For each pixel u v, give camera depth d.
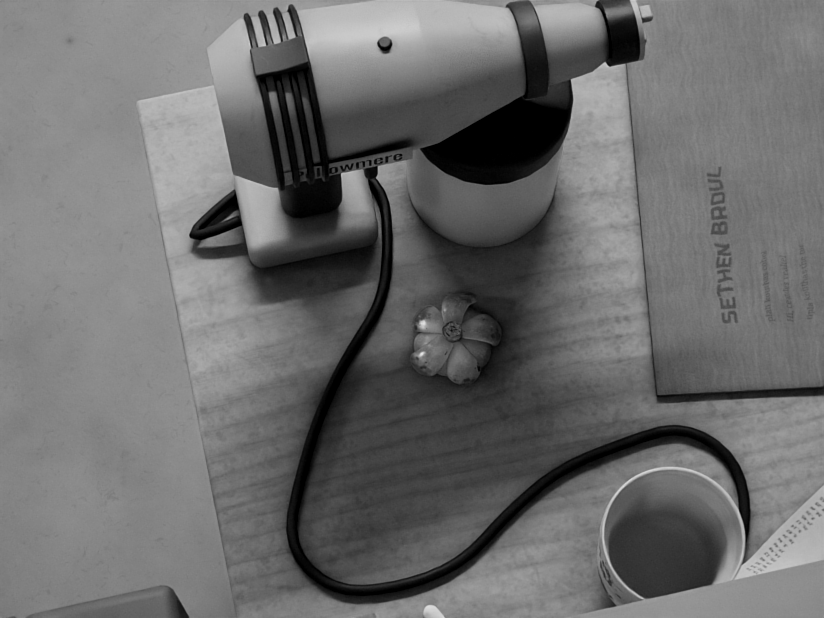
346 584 1.143
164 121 1.241
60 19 2.264
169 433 2.108
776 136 1.230
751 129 1.232
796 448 1.173
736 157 1.227
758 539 1.156
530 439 1.175
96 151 2.212
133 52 2.250
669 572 1.138
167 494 2.087
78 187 2.198
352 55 1.018
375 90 1.019
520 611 1.143
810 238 1.209
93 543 2.071
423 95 1.025
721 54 1.249
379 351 1.193
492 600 1.145
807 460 1.171
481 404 1.182
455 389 1.185
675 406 1.181
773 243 1.209
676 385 1.181
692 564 1.137
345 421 1.179
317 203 1.162
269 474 1.169
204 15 2.265
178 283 1.207
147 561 2.065
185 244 1.215
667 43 1.252
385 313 1.201
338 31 1.024
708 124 1.234
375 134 1.031
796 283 1.200
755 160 1.226
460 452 1.173
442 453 1.173
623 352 1.192
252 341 1.195
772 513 1.161
